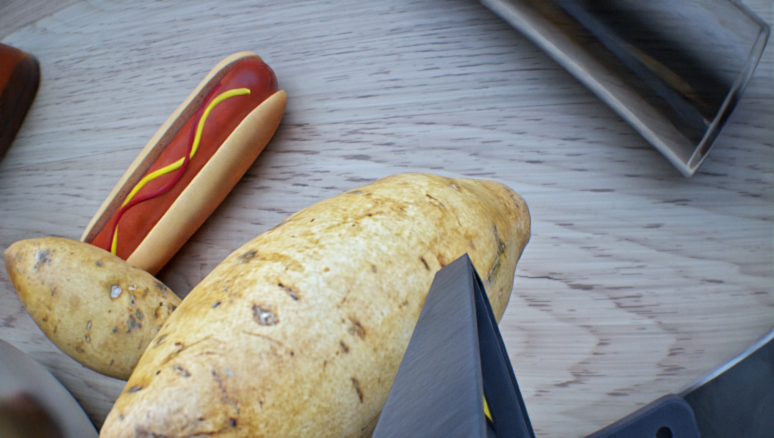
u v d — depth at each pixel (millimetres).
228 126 271
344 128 279
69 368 342
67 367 343
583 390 235
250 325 98
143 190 284
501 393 89
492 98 254
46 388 274
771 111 208
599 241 236
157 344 101
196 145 273
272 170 292
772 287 206
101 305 241
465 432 50
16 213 368
